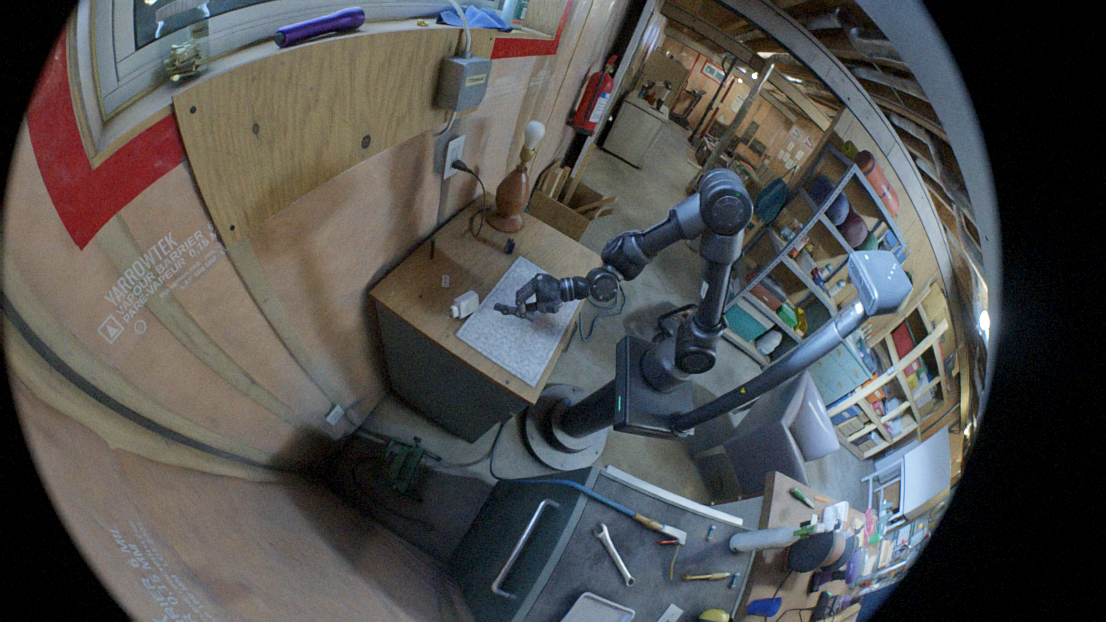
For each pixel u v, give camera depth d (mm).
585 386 1688
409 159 647
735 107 6626
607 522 476
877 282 238
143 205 167
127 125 112
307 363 645
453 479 1217
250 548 215
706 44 5508
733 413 1770
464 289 823
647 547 441
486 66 529
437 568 805
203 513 193
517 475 1293
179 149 182
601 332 1965
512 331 774
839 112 1013
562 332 809
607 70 1403
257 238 383
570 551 428
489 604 414
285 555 281
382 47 352
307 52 256
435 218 948
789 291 1994
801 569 263
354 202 538
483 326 762
